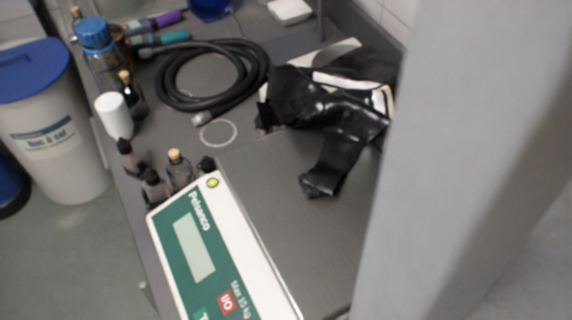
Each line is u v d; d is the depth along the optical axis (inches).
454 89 3.50
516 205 4.05
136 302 61.10
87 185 69.59
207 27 41.09
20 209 71.23
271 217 22.46
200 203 24.96
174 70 36.56
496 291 7.35
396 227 5.36
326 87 28.91
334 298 19.69
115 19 42.14
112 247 66.63
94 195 71.84
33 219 70.16
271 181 23.91
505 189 3.58
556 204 8.40
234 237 23.26
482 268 5.22
